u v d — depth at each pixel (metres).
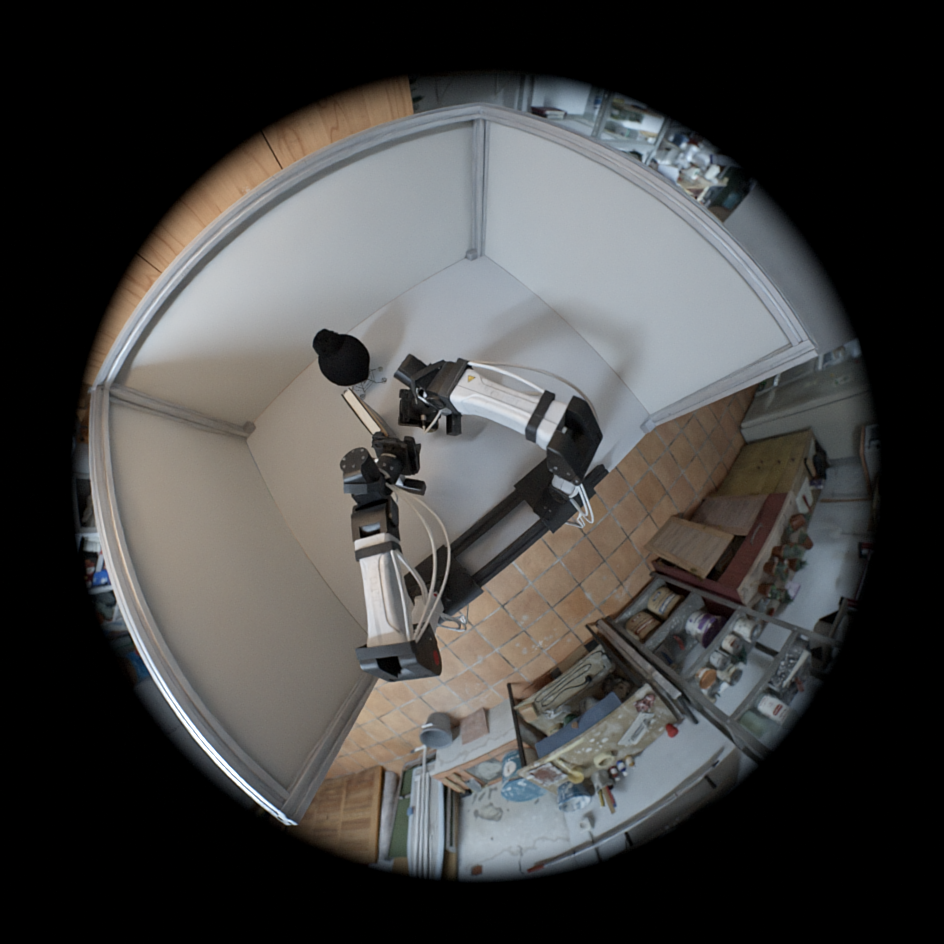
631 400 0.839
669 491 1.712
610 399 0.838
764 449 1.394
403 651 0.281
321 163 0.266
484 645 1.601
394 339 0.855
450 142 0.380
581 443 0.371
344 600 0.765
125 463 0.268
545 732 1.245
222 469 0.612
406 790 1.145
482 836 0.666
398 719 1.519
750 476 1.380
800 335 0.217
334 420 0.824
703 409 1.785
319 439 0.817
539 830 0.600
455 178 0.512
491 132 0.363
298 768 0.230
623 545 1.673
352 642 0.662
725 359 0.437
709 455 1.744
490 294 0.877
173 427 0.462
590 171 0.333
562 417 0.338
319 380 0.839
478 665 1.584
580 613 1.625
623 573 1.653
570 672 1.293
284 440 0.817
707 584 1.085
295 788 0.178
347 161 0.309
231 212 0.230
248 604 0.436
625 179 0.298
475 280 0.884
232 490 0.612
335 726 0.353
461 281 0.883
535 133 0.293
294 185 0.289
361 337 0.856
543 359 0.849
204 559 0.391
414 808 0.917
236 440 0.758
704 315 0.414
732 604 0.864
